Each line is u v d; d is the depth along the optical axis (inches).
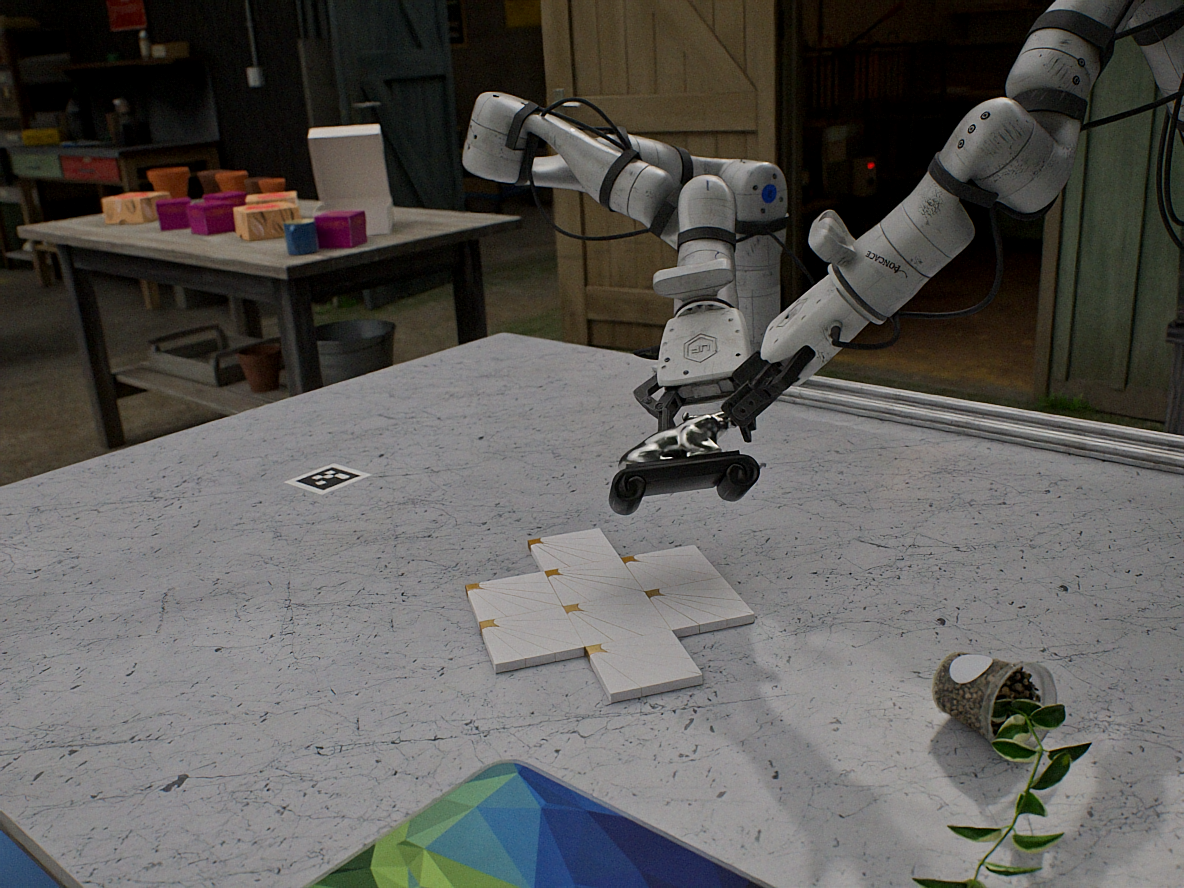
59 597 48.69
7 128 286.12
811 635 42.09
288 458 64.05
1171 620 41.60
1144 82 133.32
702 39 166.48
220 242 126.00
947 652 40.40
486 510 55.23
